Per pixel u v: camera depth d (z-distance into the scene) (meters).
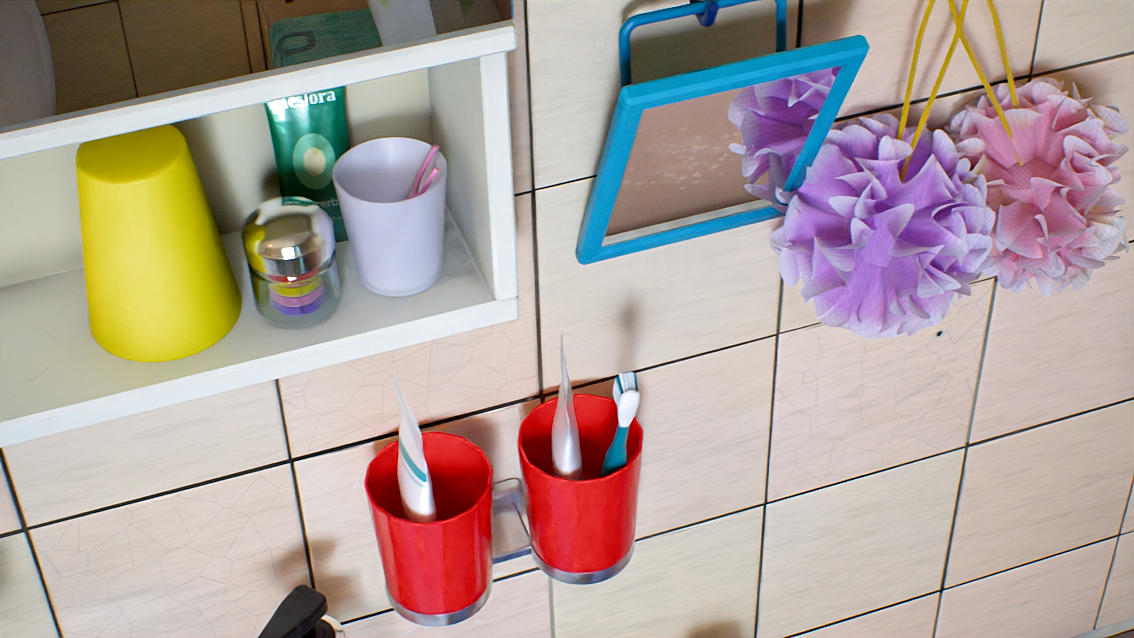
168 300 0.843
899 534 1.303
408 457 1.006
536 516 1.061
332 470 1.071
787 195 1.016
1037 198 0.997
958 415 1.240
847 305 1.028
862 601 1.340
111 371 0.857
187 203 0.829
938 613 1.386
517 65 0.936
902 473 1.259
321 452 1.061
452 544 1.016
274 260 0.845
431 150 0.871
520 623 1.220
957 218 0.986
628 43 0.915
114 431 0.996
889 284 1.019
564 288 1.043
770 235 1.025
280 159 0.898
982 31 1.029
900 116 1.049
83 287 0.903
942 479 1.280
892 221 0.988
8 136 0.720
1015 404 1.255
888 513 1.283
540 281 1.034
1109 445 1.323
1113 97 1.098
